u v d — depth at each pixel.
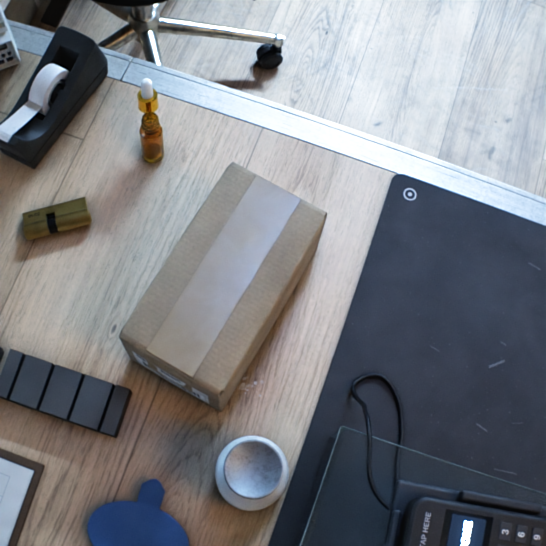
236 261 0.714
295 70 1.852
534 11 1.962
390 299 0.807
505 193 0.859
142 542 0.707
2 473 0.723
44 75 0.805
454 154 1.800
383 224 0.835
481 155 1.804
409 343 0.793
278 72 1.847
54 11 1.366
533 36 1.933
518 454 0.760
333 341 0.792
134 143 0.854
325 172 0.855
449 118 1.832
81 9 1.882
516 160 1.805
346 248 0.826
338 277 0.815
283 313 0.799
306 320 0.798
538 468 0.756
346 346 0.788
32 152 0.808
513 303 0.813
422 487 0.653
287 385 0.775
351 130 0.874
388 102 1.837
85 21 1.870
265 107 0.878
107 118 0.863
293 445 0.755
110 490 0.730
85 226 0.818
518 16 1.952
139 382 0.767
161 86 0.880
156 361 0.685
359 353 0.786
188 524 0.724
